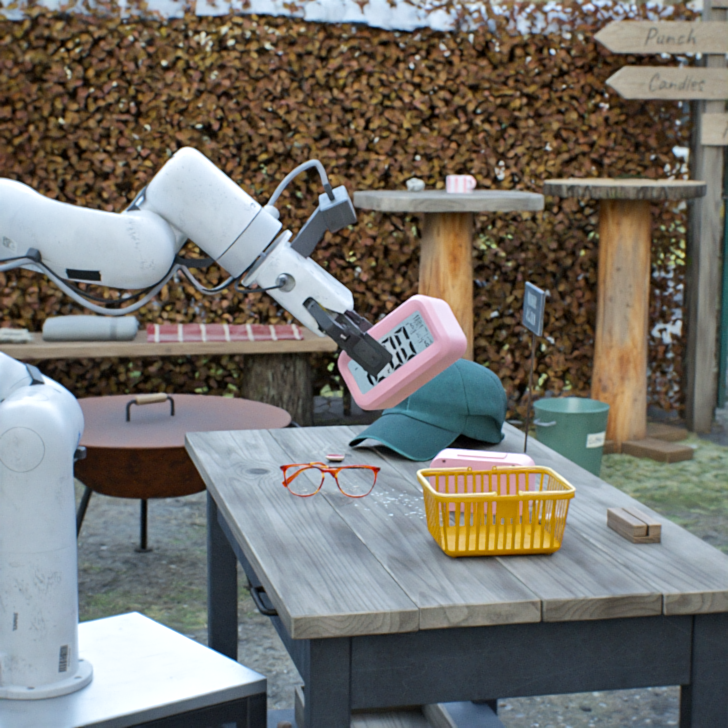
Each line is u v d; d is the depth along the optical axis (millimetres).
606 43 6282
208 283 6682
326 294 1650
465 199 5660
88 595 4264
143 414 4417
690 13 6593
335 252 6614
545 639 1773
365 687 1734
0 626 1688
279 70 6344
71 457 1677
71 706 1658
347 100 6368
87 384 6748
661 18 6555
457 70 6403
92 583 4383
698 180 6458
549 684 1782
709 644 1809
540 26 6449
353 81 6693
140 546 4709
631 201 6009
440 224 5856
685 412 6834
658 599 1735
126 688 1711
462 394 2441
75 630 1721
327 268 6512
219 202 1641
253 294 6344
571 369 6737
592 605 1719
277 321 6665
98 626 1919
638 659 1802
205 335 5982
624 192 5801
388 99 6616
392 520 2038
